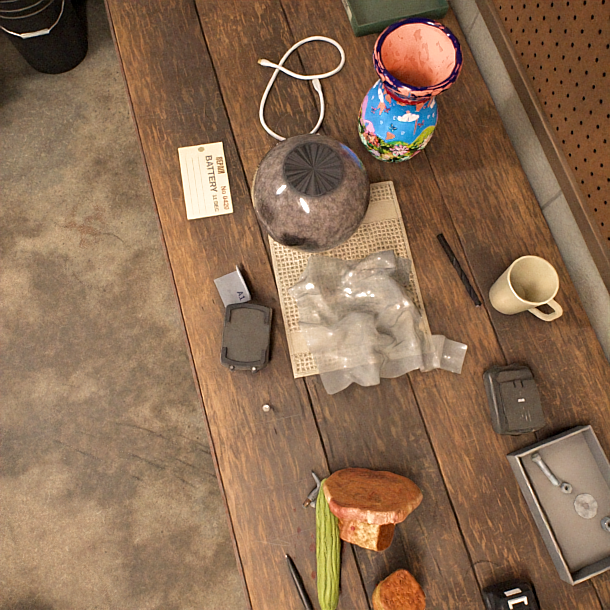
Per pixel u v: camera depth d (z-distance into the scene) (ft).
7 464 5.439
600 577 2.580
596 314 2.879
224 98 3.239
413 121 2.670
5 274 5.970
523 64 2.834
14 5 5.555
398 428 2.743
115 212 6.201
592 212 2.614
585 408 2.794
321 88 3.272
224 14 3.403
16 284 5.943
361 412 2.760
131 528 5.307
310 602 2.518
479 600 2.540
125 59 3.292
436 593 2.543
